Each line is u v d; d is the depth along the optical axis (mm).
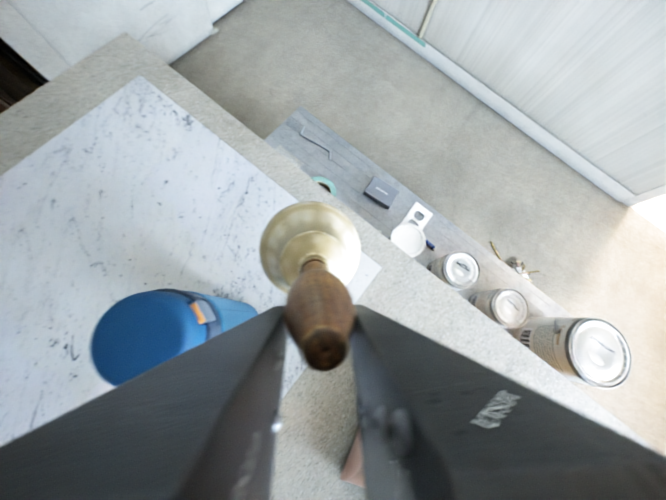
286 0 1681
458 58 1593
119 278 373
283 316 100
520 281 896
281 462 348
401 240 791
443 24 1508
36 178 389
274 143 903
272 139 906
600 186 1631
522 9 1261
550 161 1645
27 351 342
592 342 679
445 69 1675
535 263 1479
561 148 1604
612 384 657
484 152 1603
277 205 423
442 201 1497
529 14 1259
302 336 73
